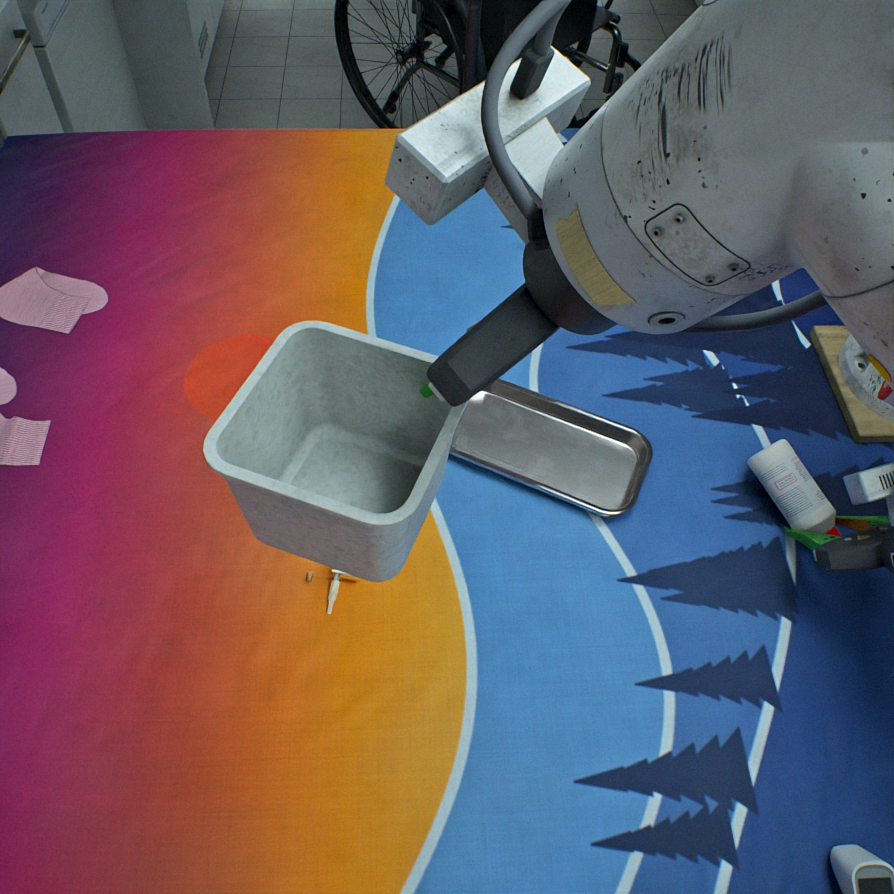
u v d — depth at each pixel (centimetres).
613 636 72.9
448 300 97.5
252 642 71.5
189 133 115.6
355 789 64.6
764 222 20.3
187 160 111.9
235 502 79.9
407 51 218.1
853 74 16.3
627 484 82.4
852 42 15.9
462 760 66.2
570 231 24.9
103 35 189.2
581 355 92.8
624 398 89.2
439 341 93.5
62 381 88.2
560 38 206.8
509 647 71.9
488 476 82.6
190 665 70.1
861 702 69.8
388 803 64.1
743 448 85.7
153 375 89.1
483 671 70.6
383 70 267.9
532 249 29.6
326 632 72.2
